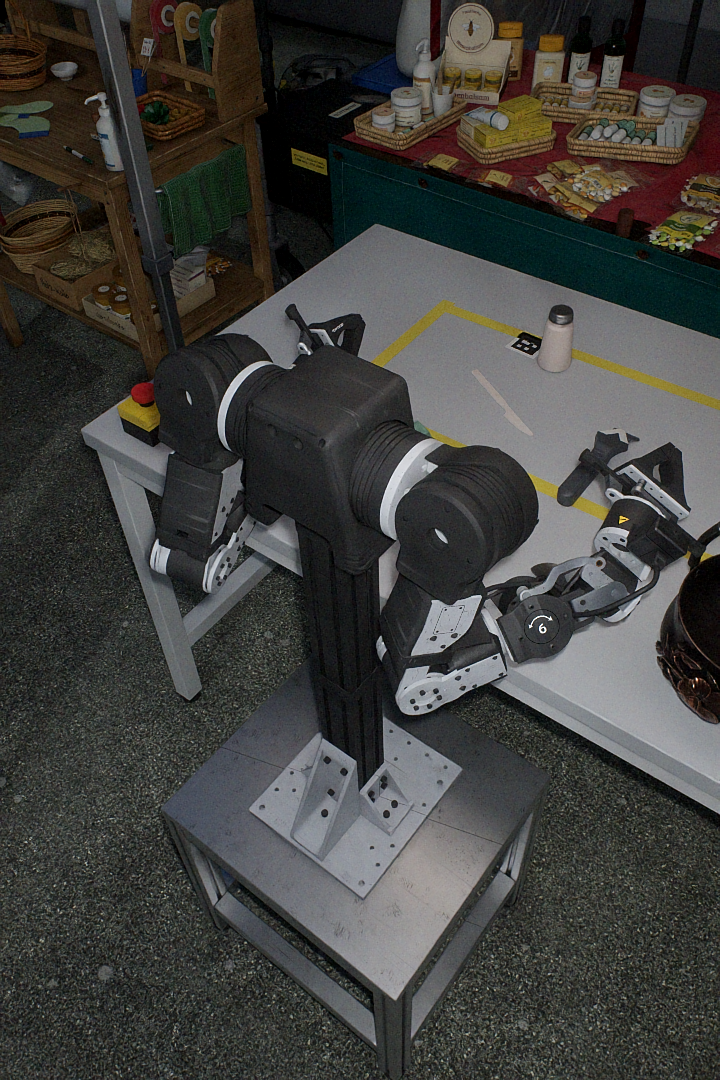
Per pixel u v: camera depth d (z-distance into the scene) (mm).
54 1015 1601
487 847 1301
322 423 766
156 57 2302
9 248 2676
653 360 1542
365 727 1182
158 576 1719
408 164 2081
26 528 2432
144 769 1927
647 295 1857
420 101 2174
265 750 1418
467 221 2033
